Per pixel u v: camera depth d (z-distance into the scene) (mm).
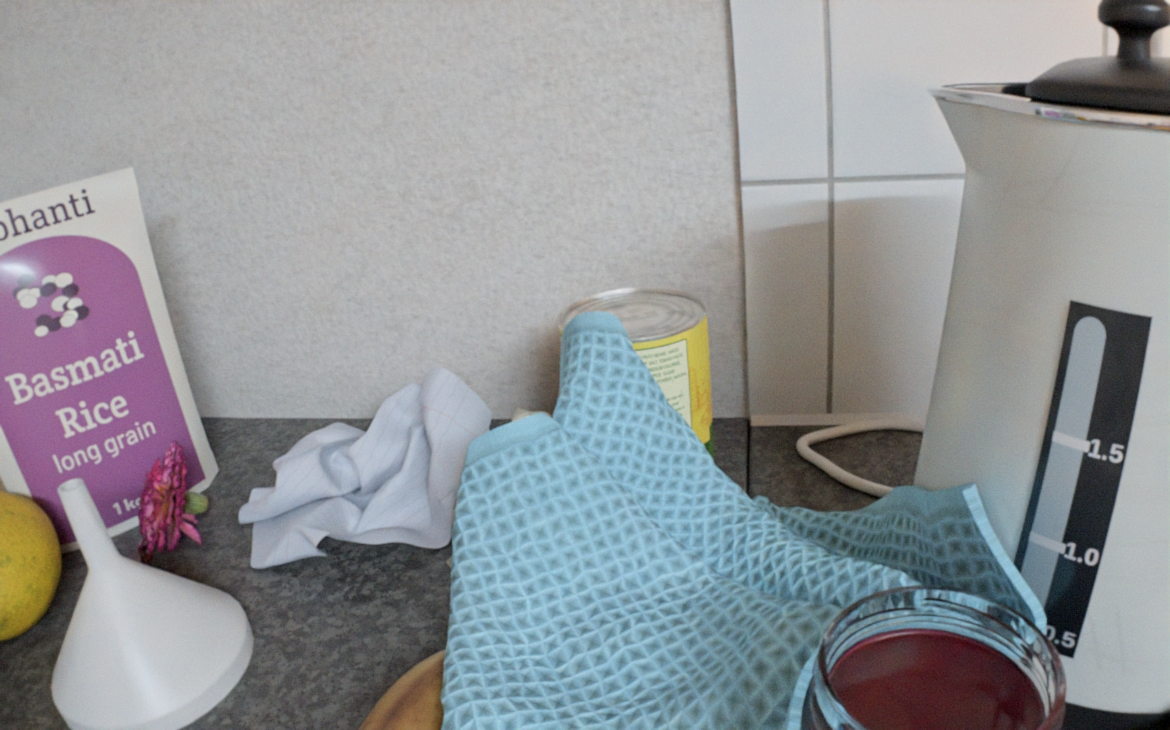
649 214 450
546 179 453
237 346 548
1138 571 197
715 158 429
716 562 319
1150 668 203
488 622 281
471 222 473
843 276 435
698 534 331
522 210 464
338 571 385
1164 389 182
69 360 397
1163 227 172
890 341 445
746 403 488
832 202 419
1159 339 180
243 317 536
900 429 450
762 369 468
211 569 394
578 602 291
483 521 307
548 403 516
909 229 416
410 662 321
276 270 515
